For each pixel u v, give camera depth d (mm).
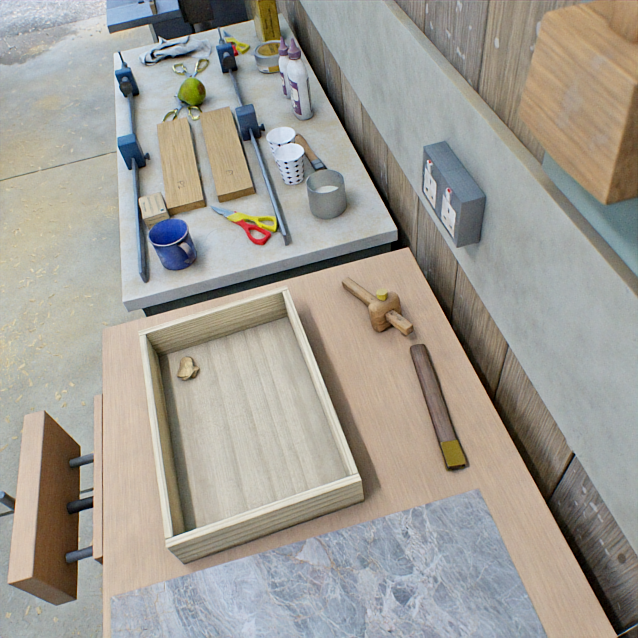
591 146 389
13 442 1999
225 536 771
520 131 668
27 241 2715
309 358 905
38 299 2448
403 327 955
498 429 873
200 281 1192
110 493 888
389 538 790
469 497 811
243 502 843
